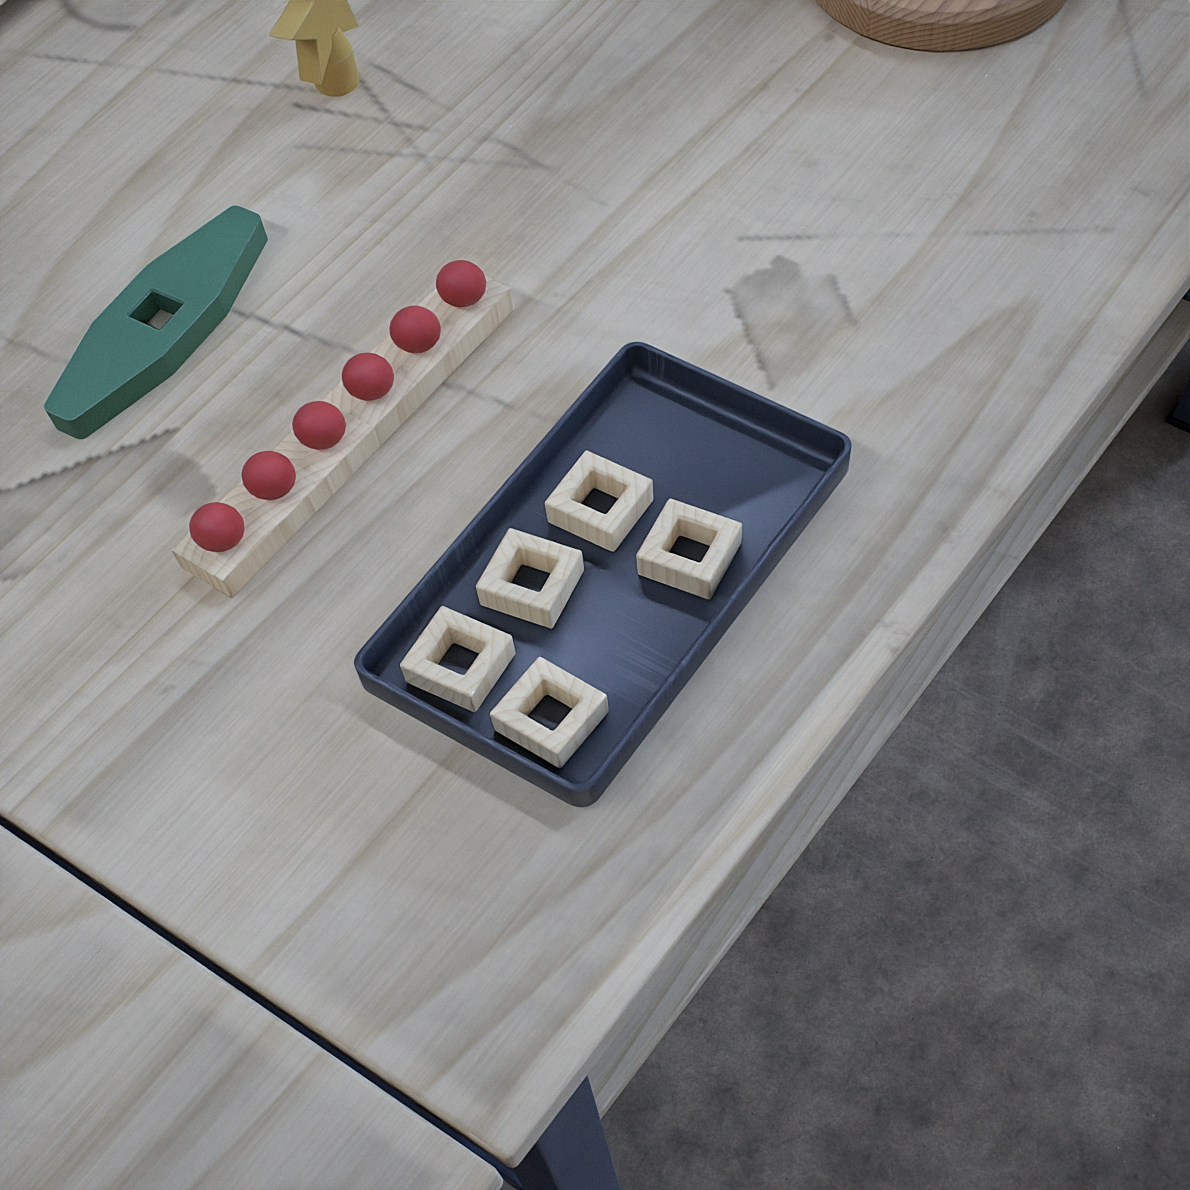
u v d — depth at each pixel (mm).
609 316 798
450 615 701
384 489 758
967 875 1442
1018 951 1408
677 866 666
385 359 756
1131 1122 1337
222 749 701
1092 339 777
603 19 894
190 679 717
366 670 691
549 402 776
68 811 691
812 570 726
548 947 653
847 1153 1338
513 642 714
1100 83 853
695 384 763
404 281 815
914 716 1516
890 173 832
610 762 665
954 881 1440
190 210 845
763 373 778
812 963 1413
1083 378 767
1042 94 851
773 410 745
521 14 899
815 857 1457
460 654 713
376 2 909
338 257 825
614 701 698
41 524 759
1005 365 773
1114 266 797
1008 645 1545
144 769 698
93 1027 647
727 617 700
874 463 751
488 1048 635
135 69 895
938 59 867
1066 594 1567
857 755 1299
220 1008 648
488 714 699
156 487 765
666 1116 1359
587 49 884
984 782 1482
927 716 1515
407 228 831
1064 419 757
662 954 649
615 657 708
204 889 672
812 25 883
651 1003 1215
